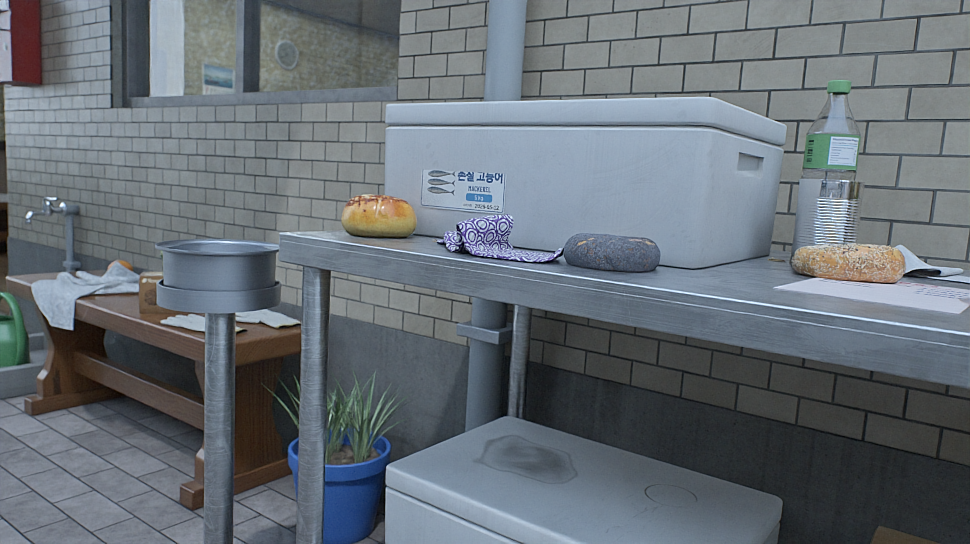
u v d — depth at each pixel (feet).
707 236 2.609
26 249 9.780
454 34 5.033
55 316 6.446
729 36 3.885
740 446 3.989
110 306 6.152
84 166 8.603
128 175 7.973
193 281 3.198
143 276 5.905
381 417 5.409
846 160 3.029
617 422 4.447
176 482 5.941
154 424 7.215
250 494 5.803
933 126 3.347
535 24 4.624
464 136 3.125
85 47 8.372
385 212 3.051
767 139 3.060
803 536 3.818
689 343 4.147
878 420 3.576
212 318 3.409
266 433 5.974
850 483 3.658
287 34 25.039
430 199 3.275
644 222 2.648
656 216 2.617
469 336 4.726
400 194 3.391
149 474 6.062
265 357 5.400
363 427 5.248
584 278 2.199
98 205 8.457
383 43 28.799
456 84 5.054
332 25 26.624
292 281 6.336
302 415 3.187
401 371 5.564
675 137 2.546
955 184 3.311
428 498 3.278
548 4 4.555
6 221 18.715
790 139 3.733
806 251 2.565
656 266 2.471
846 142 3.018
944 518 3.416
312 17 25.813
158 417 7.418
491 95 4.491
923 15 3.340
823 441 3.722
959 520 3.380
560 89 4.546
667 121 2.560
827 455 3.715
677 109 2.533
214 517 3.544
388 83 29.306
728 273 2.520
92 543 4.930
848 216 2.800
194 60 22.375
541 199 2.913
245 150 6.620
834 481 3.704
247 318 5.828
